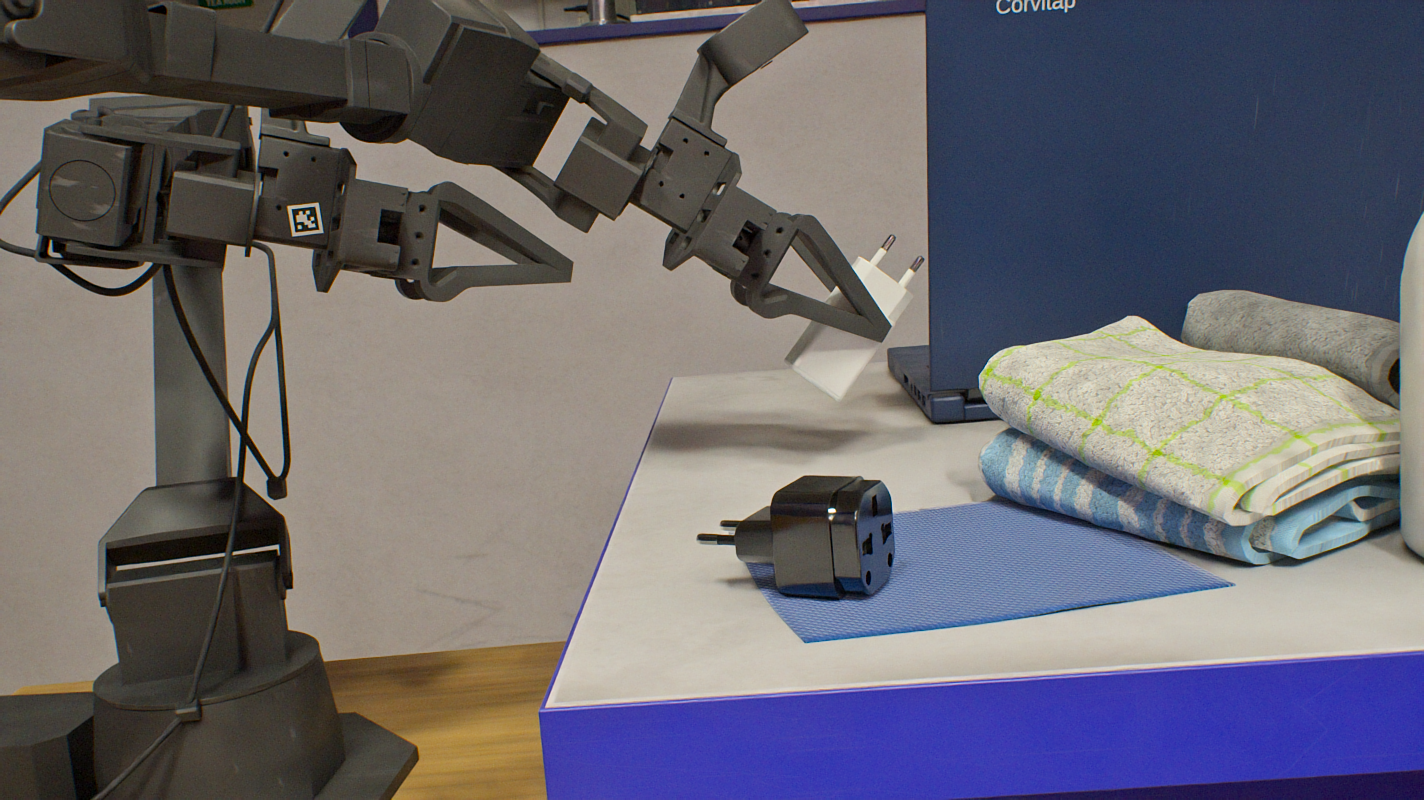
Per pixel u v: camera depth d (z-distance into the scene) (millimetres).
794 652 419
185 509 772
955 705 385
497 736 843
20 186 729
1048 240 731
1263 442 467
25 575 2210
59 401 2163
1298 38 682
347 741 830
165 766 715
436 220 597
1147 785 387
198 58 458
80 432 2170
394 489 2171
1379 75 690
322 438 2161
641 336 2122
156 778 716
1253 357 541
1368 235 730
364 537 2185
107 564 755
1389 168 713
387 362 2139
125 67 407
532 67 635
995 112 699
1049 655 399
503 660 984
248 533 778
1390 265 738
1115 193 719
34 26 372
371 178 2095
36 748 746
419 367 2139
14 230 2122
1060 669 388
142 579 742
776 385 989
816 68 2052
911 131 2062
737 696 387
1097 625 422
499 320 2124
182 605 747
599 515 2169
